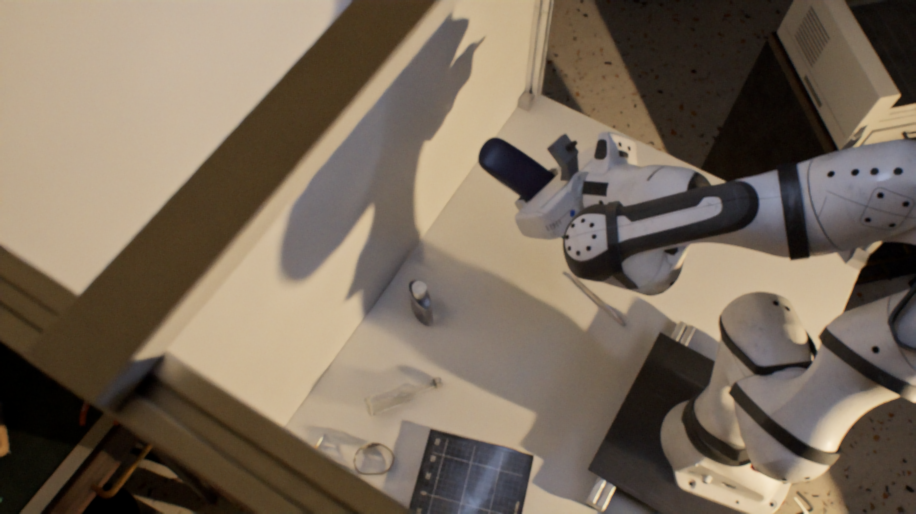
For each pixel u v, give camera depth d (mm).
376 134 1097
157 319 275
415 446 1338
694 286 1480
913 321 823
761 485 1203
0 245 307
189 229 292
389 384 1390
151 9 607
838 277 1489
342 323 1358
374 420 1359
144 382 288
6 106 533
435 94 1223
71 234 649
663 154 1623
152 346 275
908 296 837
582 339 1430
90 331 273
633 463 1289
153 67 639
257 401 1186
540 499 1297
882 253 2021
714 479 1240
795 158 1850
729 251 1516
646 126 2585
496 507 1277
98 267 701
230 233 291
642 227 909
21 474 1177
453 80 1263
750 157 2067
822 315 1452
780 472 937
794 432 923
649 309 1458
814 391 905
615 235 924
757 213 838
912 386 843
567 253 971
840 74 1633
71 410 1223
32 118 557
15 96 536
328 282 1207
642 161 1615
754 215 838
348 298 1323
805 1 1709
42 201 603
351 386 1388
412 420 1359
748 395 974
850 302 2285
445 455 1316
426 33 351
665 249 908
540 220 1103
